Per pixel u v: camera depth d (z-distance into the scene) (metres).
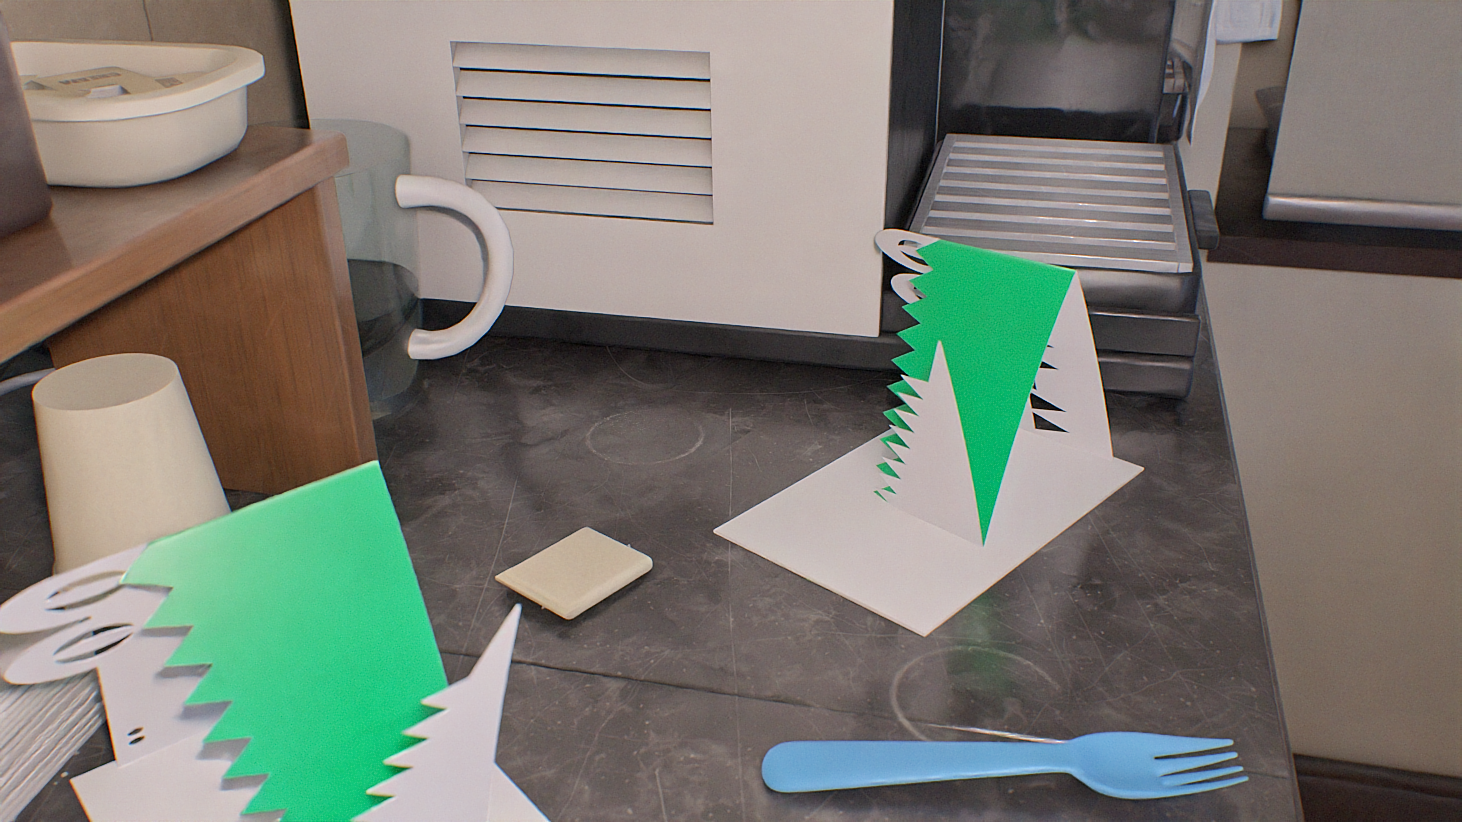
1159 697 0.482
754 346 0.722
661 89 0.675
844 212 0.676
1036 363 0.553
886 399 0.702
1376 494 1.460
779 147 0.669
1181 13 1.051
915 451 0.558
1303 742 1.626
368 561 0.403
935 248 0.592
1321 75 1.265
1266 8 1.100
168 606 0.372
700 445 0.658
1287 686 1.596
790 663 0.502
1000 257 0.571
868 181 0.666
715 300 0.716
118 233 0.434
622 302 0.731
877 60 0.638
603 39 0.666
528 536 0.584
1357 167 1.295
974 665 0.499
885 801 0.436
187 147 0.479
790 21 0.639
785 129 0.664
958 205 0.756
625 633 0.520
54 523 0.521
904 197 0.758
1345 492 1.467
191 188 0.478
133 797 0.440
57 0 0.828
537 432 0.672
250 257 0.560
